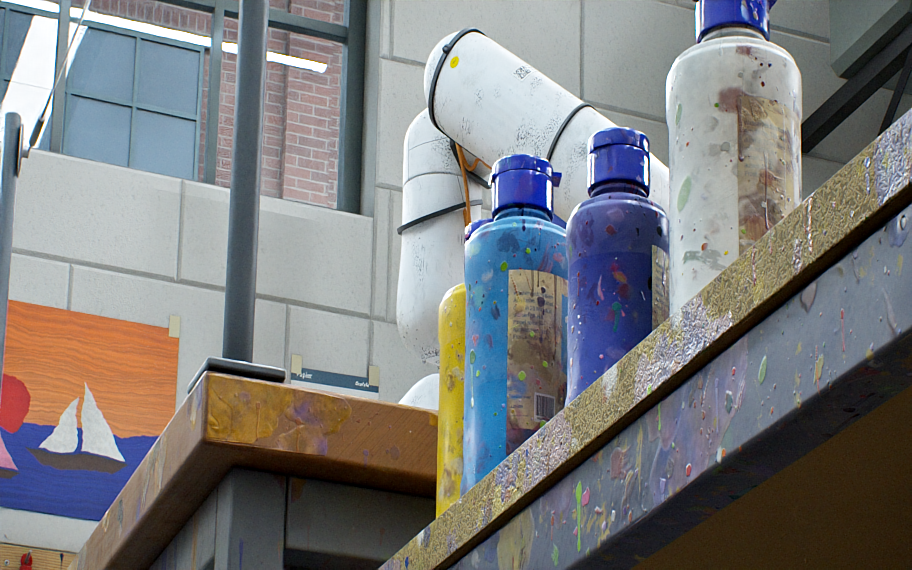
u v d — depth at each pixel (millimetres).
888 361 830
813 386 871
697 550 1218
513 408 1294
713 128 1114
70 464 4728
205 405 1471
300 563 1532
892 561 1225
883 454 1069
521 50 5372
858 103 5357
